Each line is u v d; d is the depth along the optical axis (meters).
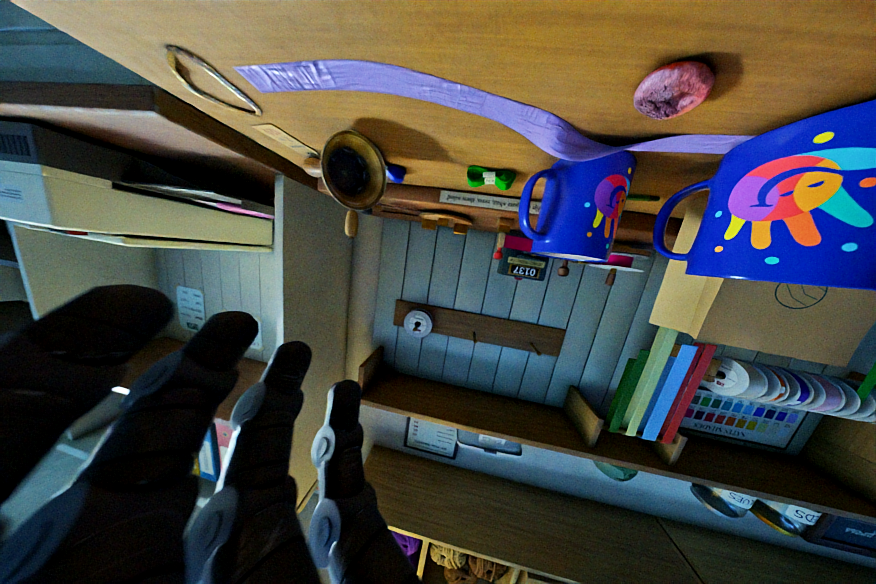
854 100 0.098
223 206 0.428
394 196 0.347
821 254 0.104
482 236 0.610
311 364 0.571
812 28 0.075
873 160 0.092
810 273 0.107
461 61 0.114
